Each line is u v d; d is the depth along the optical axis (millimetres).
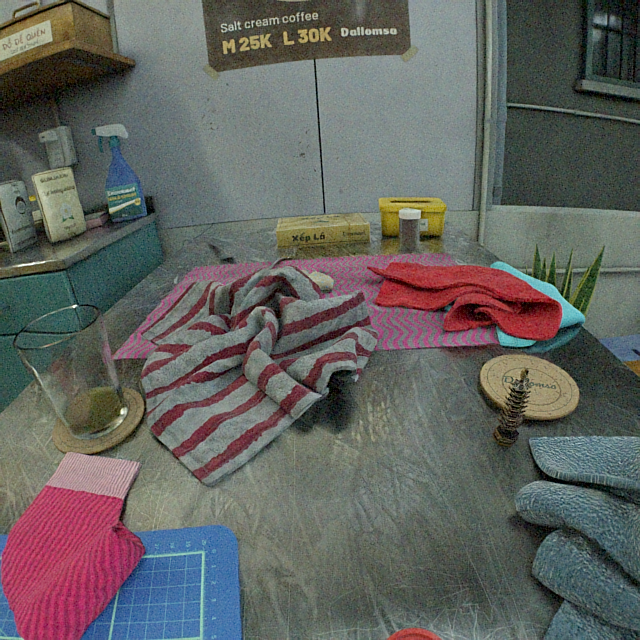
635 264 1030
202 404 293
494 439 246
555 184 1742
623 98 1475
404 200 774
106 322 472
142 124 894
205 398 303
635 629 102
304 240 714
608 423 240
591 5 1243
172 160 945
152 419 272
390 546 182
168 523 200
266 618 149
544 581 142
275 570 173
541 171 1716
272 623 147
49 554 164
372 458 243
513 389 225
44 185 695
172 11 748
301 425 278
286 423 275
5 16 710
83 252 668
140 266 920
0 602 138
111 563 147
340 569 172
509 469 220
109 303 774
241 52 806
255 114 886
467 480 217
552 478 206
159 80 837
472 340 368
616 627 114
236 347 333
